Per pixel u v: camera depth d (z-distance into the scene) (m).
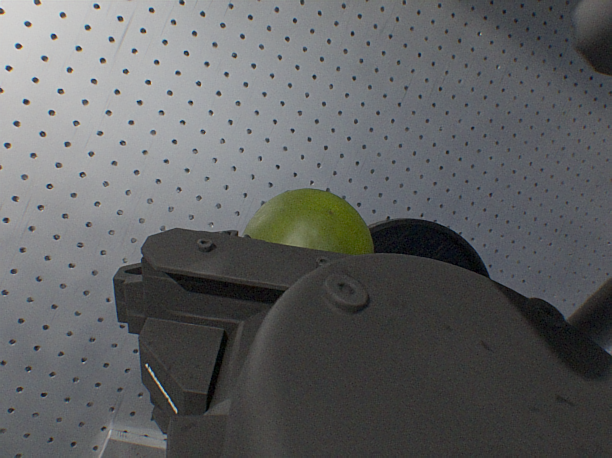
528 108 0.654
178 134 0.496
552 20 0.651
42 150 0.453
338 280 0.053
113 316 0.495
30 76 0.443
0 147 0.441
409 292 0.059
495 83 0.630
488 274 0.641
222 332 0.147
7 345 0.463
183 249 0.130
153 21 0.474
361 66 0.559
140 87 0.477
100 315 0.490
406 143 0.593
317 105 0.546
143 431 0.521
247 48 0.510
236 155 0.520
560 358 0.058
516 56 0.637
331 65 0.546
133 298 0.160
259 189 0.534
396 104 0.582
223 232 0.147
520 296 0.068
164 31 0.479
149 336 0.140
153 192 0.494
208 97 0.502
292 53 0.528
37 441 0.483
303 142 0.545
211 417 0.086
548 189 0.685
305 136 0.545
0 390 0.466
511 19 0.626
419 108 0.594
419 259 0.067
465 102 0.617
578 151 0.697
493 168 0.646
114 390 0.504
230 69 0.506
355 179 0.574
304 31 0.530
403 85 0.582
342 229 0.191
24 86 0.442
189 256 0.128
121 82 0.470
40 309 0.470
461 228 0.639
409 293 0.059
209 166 0.511
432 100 0.599
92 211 0.475
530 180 0.671
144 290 0.140
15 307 0.462
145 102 0.481
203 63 0.496
